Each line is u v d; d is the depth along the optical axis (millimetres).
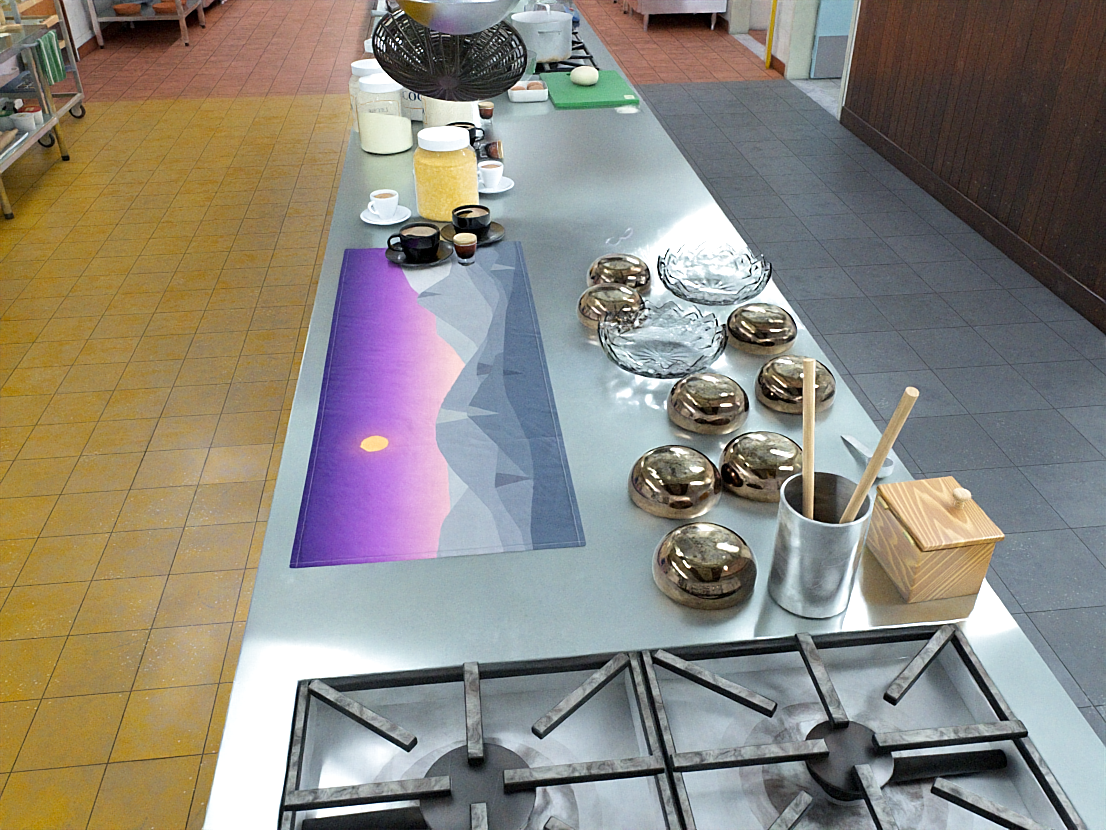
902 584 1207
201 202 4907
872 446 1489
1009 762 1048
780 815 941
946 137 4767
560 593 1219
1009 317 3802
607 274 1921
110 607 2469
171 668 2296
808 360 1125
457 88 1072
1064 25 3814
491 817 957
